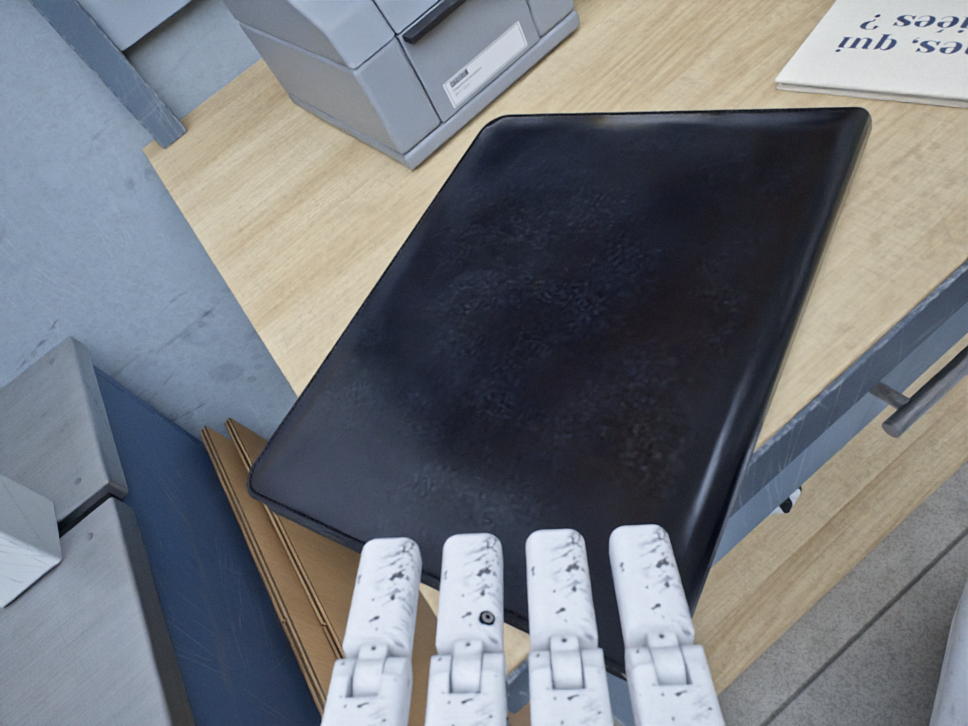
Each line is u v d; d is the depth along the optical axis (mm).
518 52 587
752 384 326
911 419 427
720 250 374
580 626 146
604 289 390
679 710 129
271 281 582
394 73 533
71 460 721
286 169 684
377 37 515
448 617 151
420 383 404
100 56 750
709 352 341
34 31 751
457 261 454
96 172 852
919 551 1093
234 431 1039
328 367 448
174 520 769
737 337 340
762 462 340
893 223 378
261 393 1145
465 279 440
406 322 439
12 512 625
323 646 796
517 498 335
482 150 517
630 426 334
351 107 585
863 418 502
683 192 409
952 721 663
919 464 956
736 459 311
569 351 374
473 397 382
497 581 160
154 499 764
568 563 160
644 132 456
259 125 767
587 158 462
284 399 1175
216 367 1076
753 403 322
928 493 935
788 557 954
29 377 852
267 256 607
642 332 363
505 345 395
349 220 589
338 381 434
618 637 283
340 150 664
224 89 868
